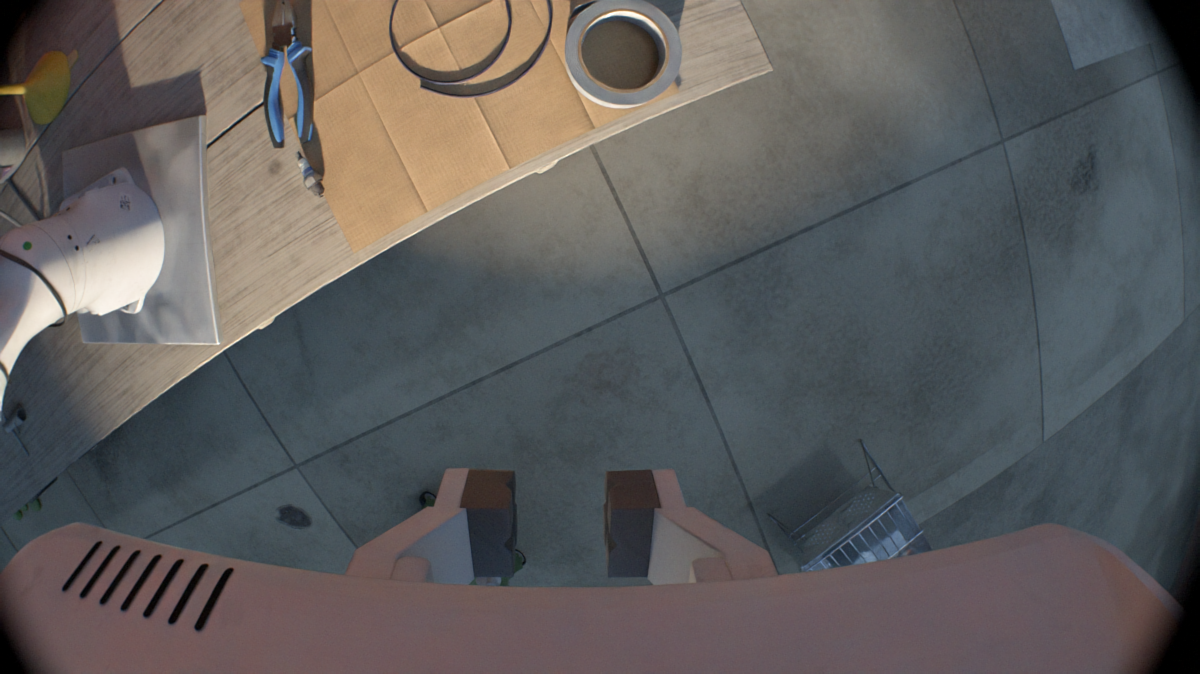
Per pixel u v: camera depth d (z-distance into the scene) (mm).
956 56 1312
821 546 1432
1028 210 1469
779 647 63
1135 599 52
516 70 547
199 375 1527
